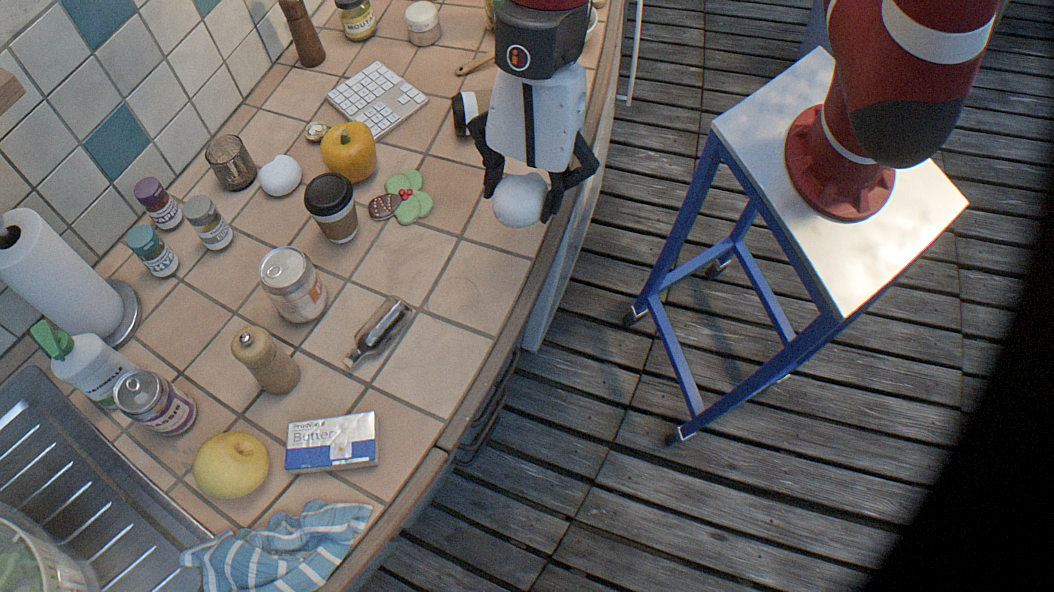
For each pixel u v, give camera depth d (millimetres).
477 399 414
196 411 576
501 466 772
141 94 897
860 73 180
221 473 428
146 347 697
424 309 547
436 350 493
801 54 785
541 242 520
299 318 603
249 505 435
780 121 411
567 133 384
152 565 405
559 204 420
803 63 424
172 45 926
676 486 446
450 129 743
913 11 109
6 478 574
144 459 540
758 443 370
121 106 876
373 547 330
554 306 897
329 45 1048
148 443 559
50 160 808
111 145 871
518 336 461
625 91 1358
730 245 664
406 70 892
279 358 520
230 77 1016
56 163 814
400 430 434
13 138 769
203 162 963
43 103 794
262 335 508
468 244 582
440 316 527
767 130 422
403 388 476
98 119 852
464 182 659
